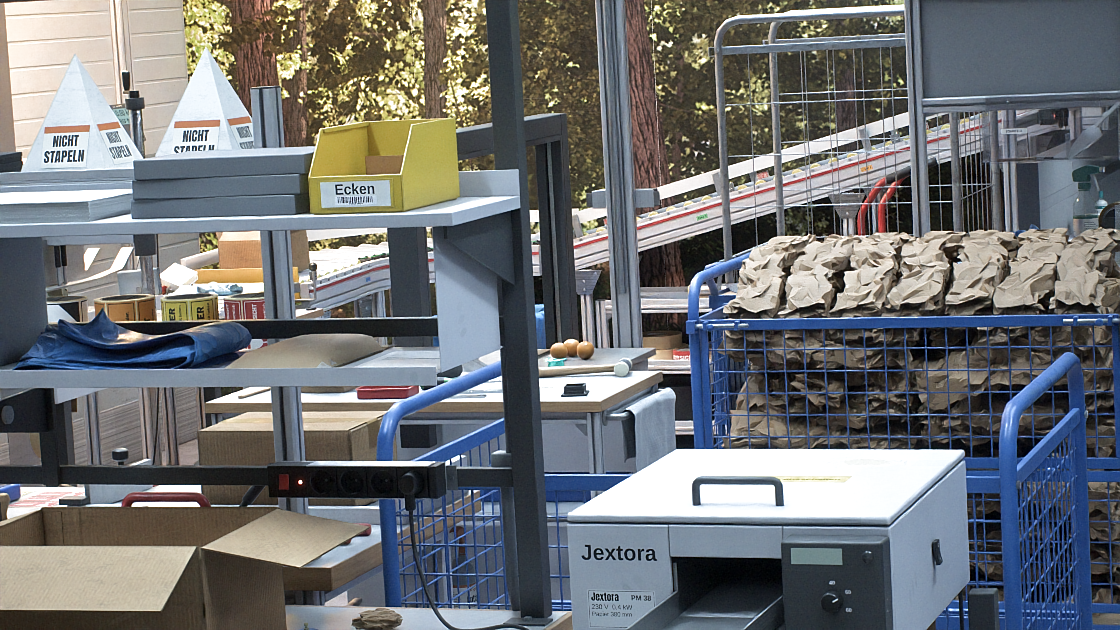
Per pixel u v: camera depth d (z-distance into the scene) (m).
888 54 11.066
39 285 4.586
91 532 4.433
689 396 10.980
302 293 10.176
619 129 8.090
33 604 3.996
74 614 4.119
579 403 6.387
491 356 8.052
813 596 3.754
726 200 9.261
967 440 6.775
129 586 3.993
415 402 4.812
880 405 6.835
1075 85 7.394
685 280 11.461
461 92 11.680
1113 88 7.362
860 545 3.724
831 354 6.827
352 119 11.858
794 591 3.762
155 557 4.044
